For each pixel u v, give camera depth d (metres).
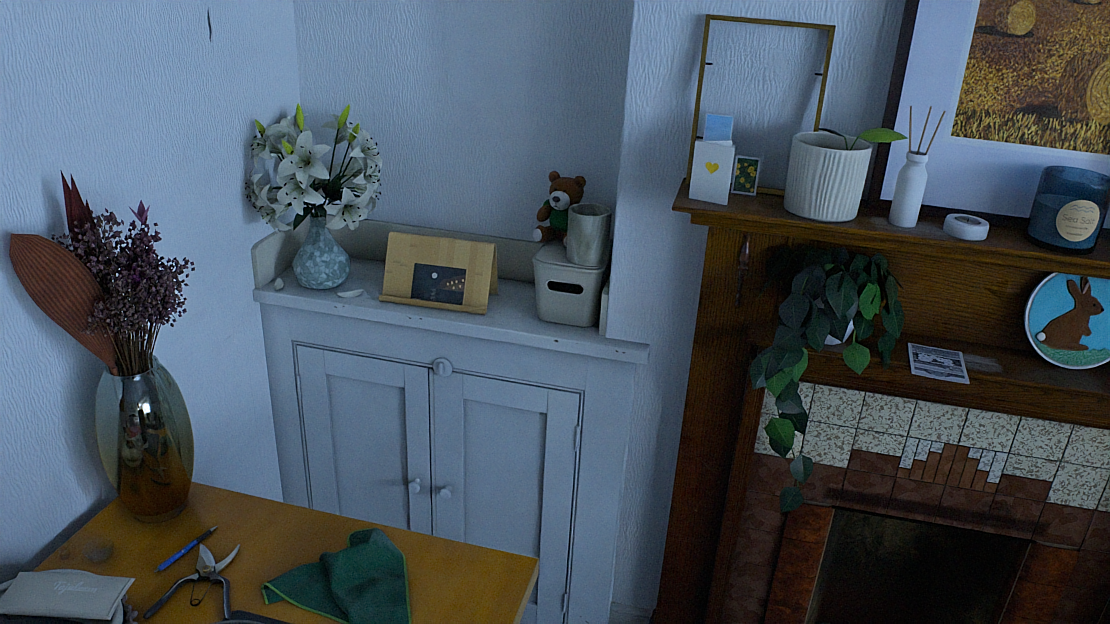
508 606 1.341
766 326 1.633
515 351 1.870
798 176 1.427
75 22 1.316
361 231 2.121
